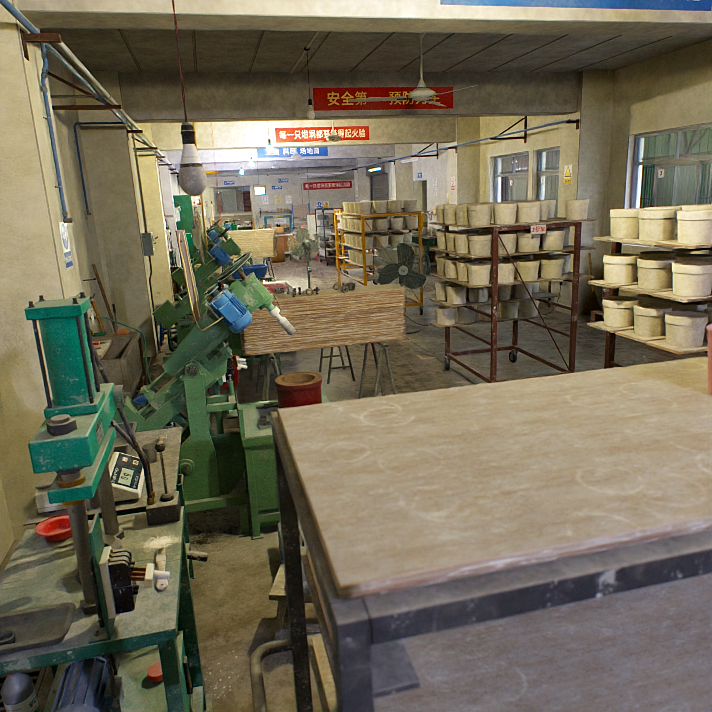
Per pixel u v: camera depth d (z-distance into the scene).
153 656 2.018
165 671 1.535
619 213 3.251
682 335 2.911
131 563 1.481
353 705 0.545
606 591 0.584
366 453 0.825
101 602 1.431
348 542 0.616
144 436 2.817
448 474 0.753
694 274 2.828
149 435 2.826
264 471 3.302
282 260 17.949
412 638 0.862
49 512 2.149
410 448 0.835
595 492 0.692
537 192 10.400
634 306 3.202
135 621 1.522
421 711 0.740
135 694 1.865
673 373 1.105
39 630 1.501
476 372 5.580
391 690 0.554
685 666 0.790
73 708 1.618
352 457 0.815
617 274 3.322
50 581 1.702
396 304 4.557
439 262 5.836
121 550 1.487
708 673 0.777
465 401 1.010
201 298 6.532
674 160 7.317
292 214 19.827
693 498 0.669
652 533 0.621
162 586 1.637
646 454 0.782
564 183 8.609
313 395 3.402
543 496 0.689
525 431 0.874
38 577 1.723
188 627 2.142
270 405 3.669
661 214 2.988
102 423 1.607
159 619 1.525
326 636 0.894
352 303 4.476
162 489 2.285
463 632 0.869
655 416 0.907
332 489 0.728
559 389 1.047
